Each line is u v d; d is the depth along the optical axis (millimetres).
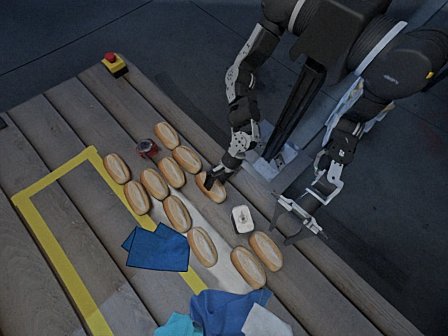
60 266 605
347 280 601
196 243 591
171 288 586
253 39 546
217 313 535
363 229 1428
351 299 584
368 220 1452
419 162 1630
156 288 586
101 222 653
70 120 798
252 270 564
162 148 757
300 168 1086
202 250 582
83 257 614
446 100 1862
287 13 473
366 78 445
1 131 773
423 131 1739
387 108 1432
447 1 2361
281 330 538
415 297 1285
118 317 560
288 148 1121
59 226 647
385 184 1557
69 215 660
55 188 694
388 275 1325
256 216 668
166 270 602
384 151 1664
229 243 635
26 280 592
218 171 591
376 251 1376
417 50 365
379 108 484
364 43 408
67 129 782
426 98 1871
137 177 713
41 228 644
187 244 626
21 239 633
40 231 641
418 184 1561
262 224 658
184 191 696
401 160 1635
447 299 1288
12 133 771
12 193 686
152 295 579
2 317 562
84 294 579
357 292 591
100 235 638
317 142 1688
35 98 834
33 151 745
